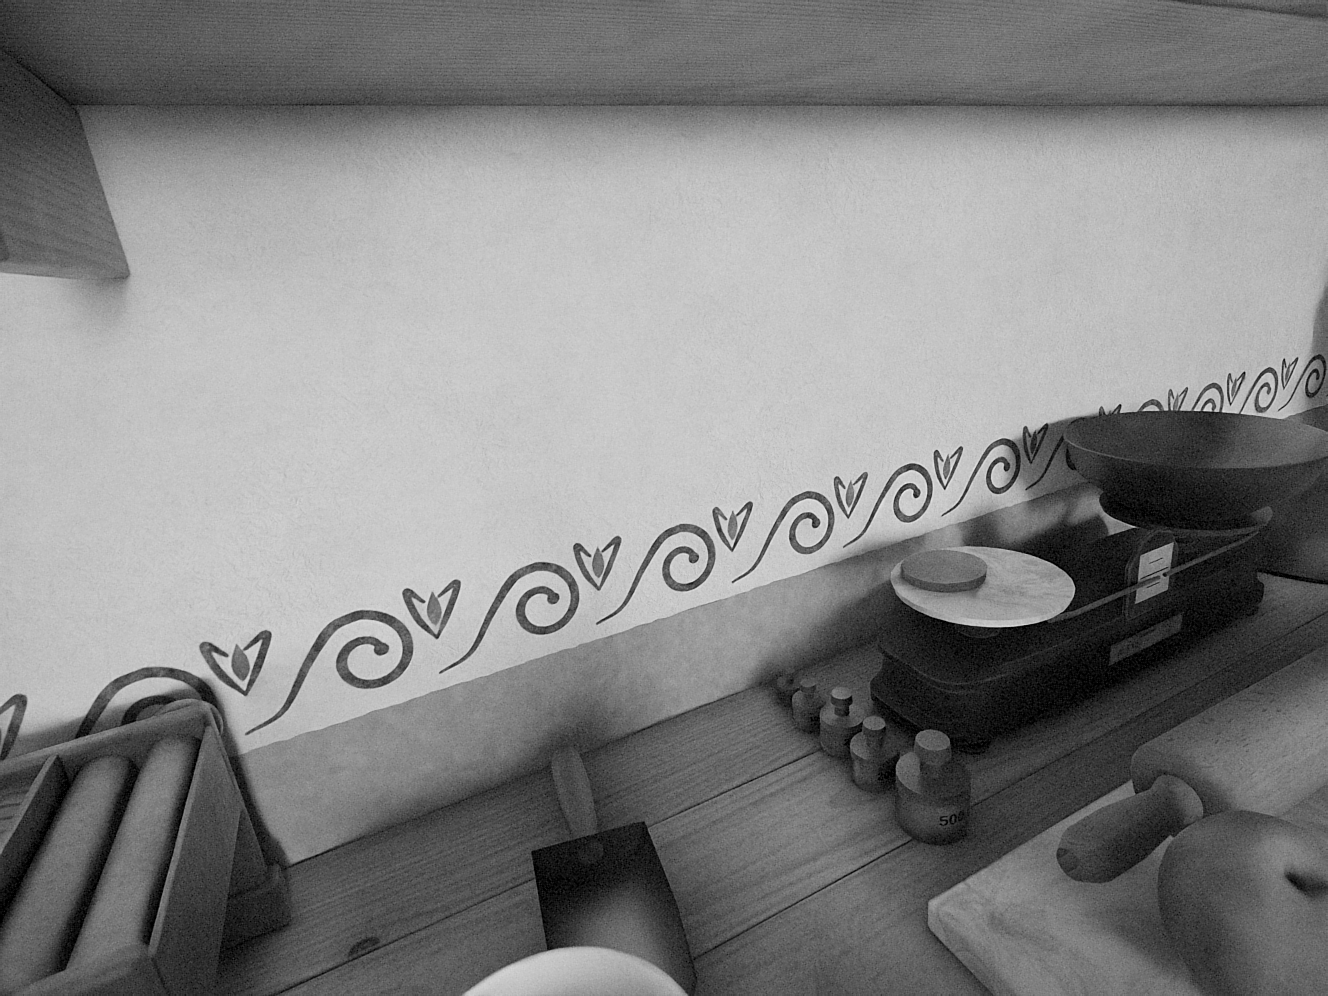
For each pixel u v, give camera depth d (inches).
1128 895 14.45
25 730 15.29
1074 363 27.86
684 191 19.07
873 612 26.03
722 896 16.28
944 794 16.71
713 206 19.55
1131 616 21.38
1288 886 11.21
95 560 15.14
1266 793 14.53
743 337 20.94
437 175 16.33
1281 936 10.85
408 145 15.93
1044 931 13.88
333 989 15.01
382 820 19.38
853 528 24.67
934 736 17.21
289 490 16.49
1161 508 23.15
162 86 12.65
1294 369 35.46
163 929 10.22
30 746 15.40
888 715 21.95
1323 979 10.59
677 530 21.43
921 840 17.20
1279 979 10.80
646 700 22.39
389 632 18.30
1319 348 36.07
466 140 16.43
